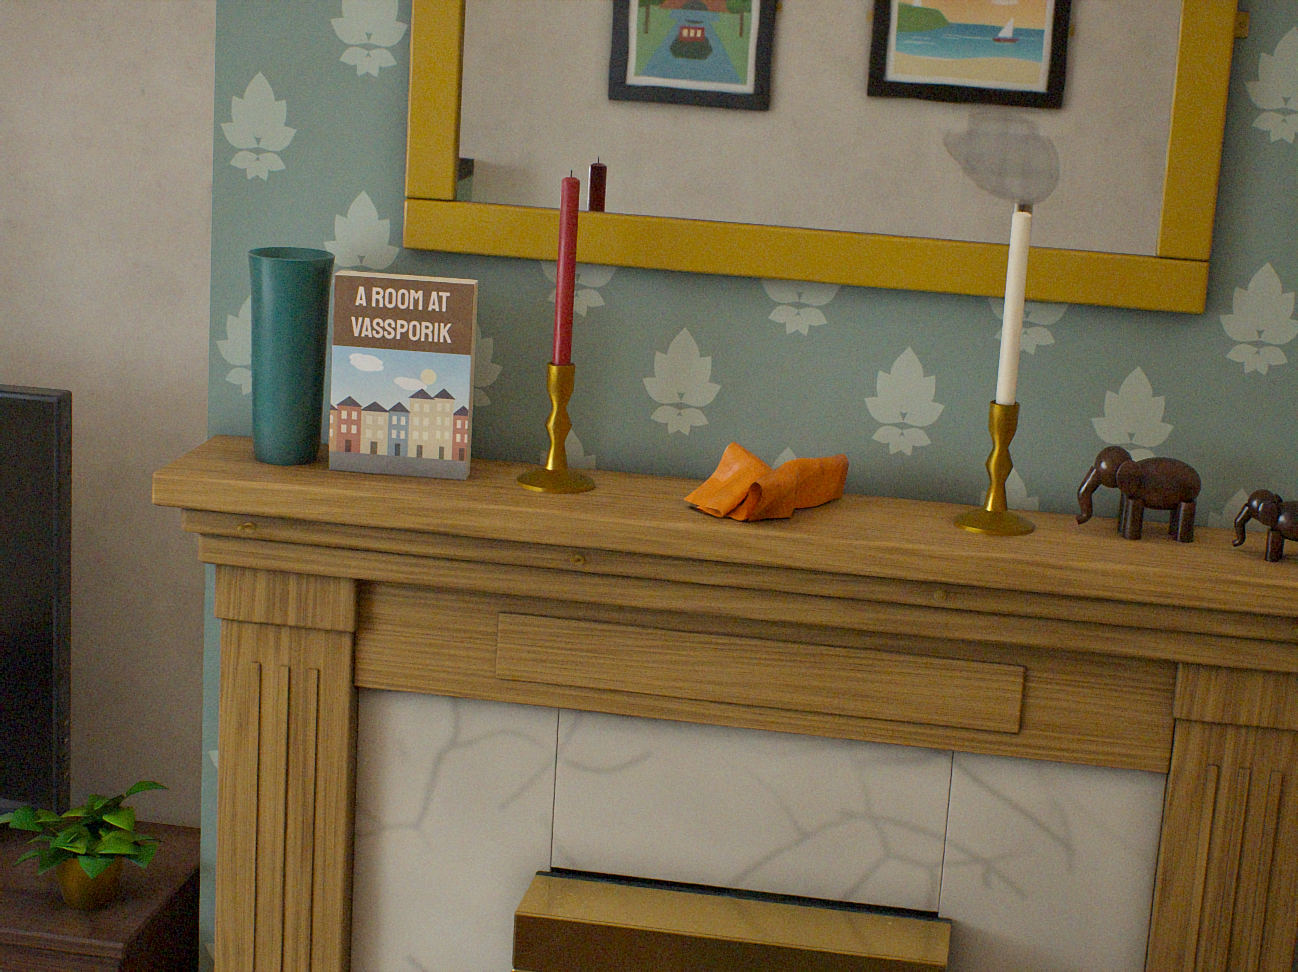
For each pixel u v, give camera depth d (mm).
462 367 2811
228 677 2914
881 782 2849
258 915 2975
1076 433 2840
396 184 2906
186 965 3299
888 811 2855
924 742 2804
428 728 2925
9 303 3390
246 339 2977
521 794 2924
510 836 2938
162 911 3149
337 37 2879
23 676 3191
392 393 2825
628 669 2836
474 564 2803
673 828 2902
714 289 2872
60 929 3052
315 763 2918
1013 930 2862
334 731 2907
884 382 2864
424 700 2918
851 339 2859
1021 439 2852
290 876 2957
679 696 2833
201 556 2854
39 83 3315
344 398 2831
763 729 2832
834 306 2854
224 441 2966
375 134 2897
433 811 2947
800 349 2871
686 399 2906
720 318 2878
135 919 3095
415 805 2949
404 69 2875
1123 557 2673
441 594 2859
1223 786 2749
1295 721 2710
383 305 2803
